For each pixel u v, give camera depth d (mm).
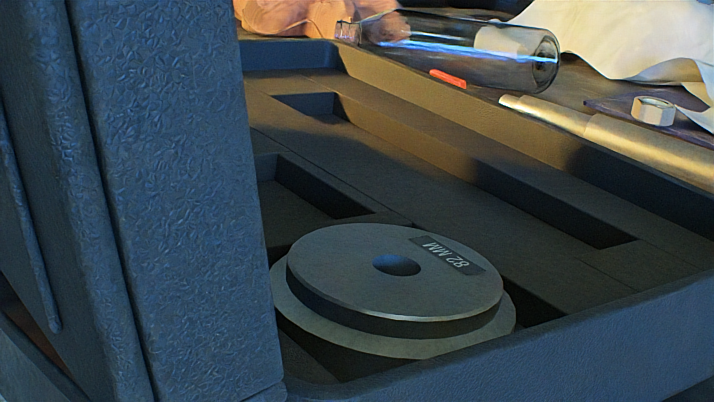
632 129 566
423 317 261
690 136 660
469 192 435
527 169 435
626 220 386
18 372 336
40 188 155
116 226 152
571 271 327
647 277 331
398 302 267
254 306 175
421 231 321
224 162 158
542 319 304
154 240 156
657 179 397
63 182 143
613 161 416
